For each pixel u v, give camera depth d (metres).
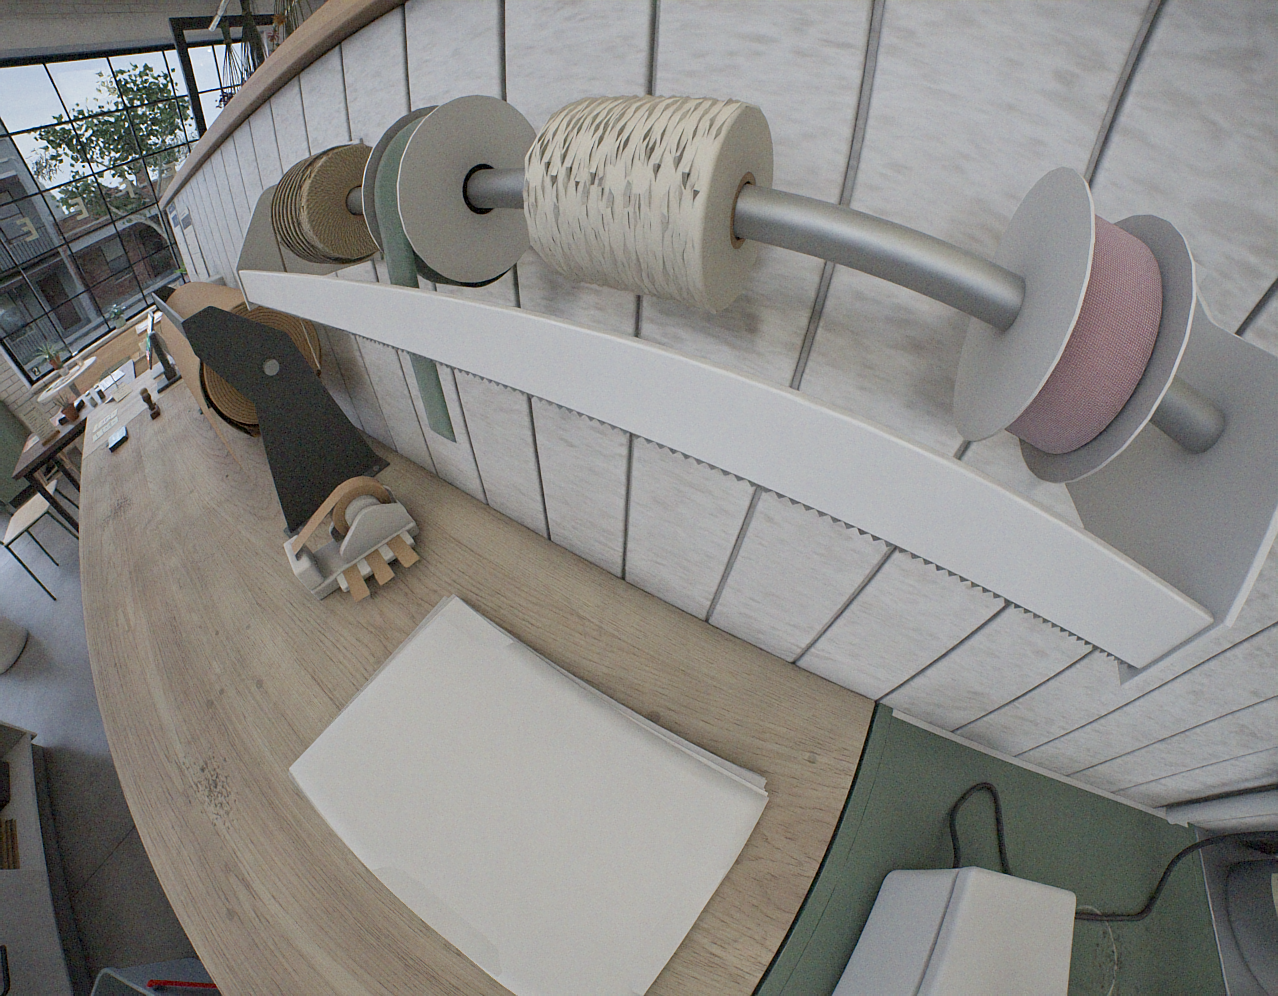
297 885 0.198
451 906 0.212
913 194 0.124
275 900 0.182
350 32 0.161
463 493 0.528
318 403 0.435
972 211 0.113
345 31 0.156
